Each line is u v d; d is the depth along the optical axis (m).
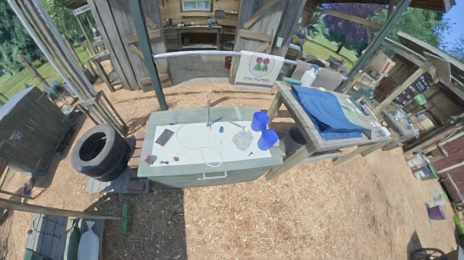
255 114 0.895
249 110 1.075
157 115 0.998
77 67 0.705
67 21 3.823
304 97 0.740
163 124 0.944
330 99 0.773
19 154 0.760
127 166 1.220
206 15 2.778
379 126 0.764
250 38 1.517
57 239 0.430
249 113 1.053
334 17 7.844
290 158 0.898
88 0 0.711
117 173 1.085
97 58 1.490
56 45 0.456
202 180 0.995
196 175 0.860
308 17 2.646
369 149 1.408
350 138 0.613
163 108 1.324
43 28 0.322
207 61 3.042
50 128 1.251
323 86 1.140
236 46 1.668
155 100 2.001
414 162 1.315
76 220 0.800
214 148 0.832
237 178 1.071
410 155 1.693
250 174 1.011
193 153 0.812
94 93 0.981
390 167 1.437
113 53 1.444
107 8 0.885
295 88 0.760
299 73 1.011
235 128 0.943
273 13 1.131
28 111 0.866
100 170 0.894
